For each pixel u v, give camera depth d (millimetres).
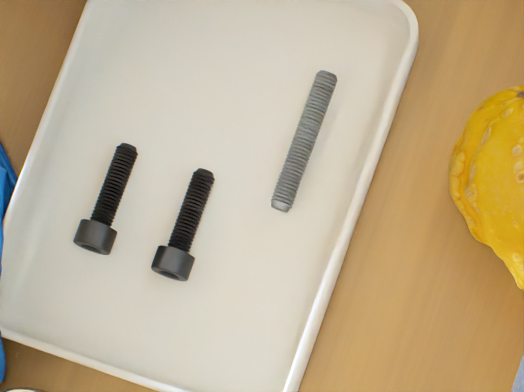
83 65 505
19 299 501
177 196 505
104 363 480
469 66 514
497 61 514
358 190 486
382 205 508
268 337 500
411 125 511
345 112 509
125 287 502
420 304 504
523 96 462
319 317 484
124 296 501
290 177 497
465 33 515
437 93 513
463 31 515
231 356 499
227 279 502
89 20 495
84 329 500
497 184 447
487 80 513
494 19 516
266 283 502
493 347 502
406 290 505
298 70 510
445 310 504
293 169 498
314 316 481
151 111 509
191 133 508
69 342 498
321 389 501
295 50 511
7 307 499
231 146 507
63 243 503
